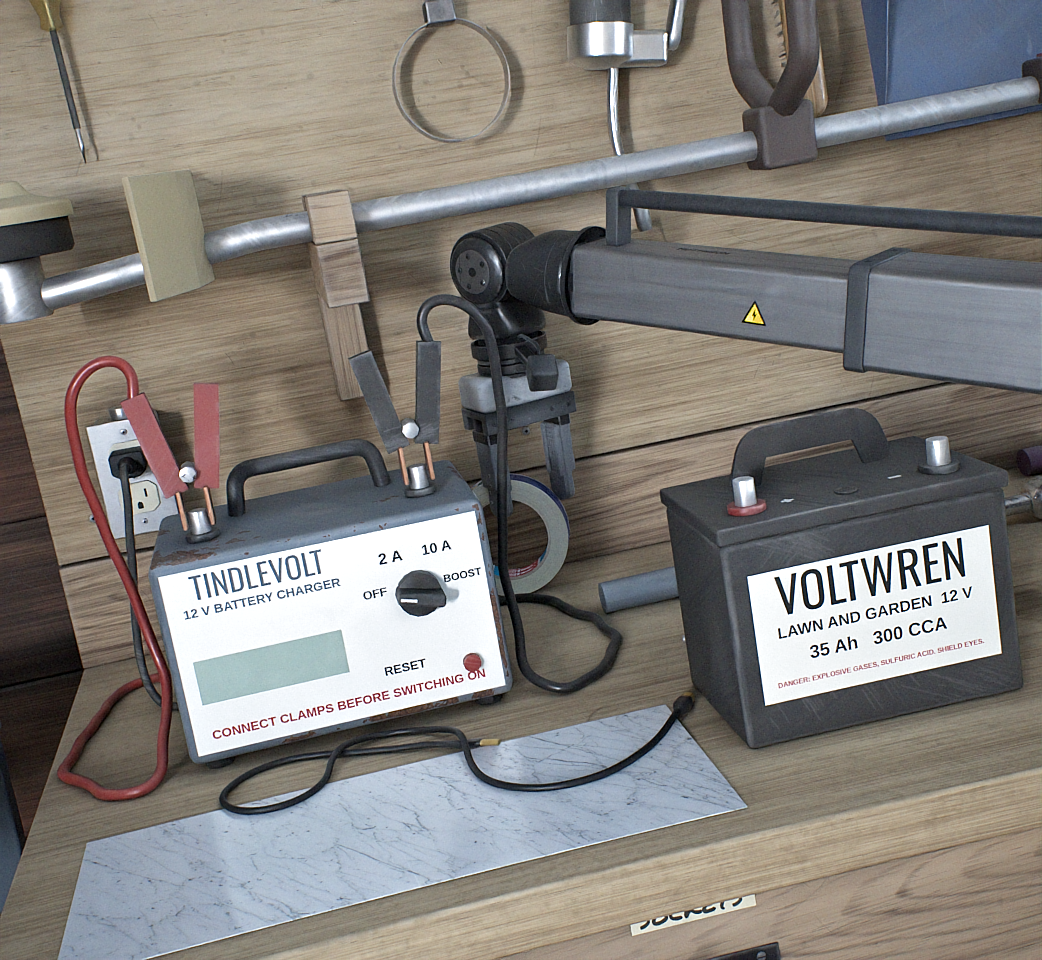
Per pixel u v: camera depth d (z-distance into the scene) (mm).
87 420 1332
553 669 1161
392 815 953
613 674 1130
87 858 974
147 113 1288
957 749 917
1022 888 926
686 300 1141
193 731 1064
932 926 921
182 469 1068
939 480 949
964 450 1485
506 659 1098
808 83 1179
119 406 1310
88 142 1284
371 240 1344
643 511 1438
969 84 1364
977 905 923
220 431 1355
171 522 1165
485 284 1254
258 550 1047
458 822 927
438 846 901
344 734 1105
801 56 1158
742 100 1379
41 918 908
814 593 943
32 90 1268
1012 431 1490
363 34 1307
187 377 1340
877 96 1350
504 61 1300
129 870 945
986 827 878
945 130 1421
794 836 857
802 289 1077
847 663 958
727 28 1296
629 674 1124
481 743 1027
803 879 864
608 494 1428
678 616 1233
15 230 1112
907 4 1354
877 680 964
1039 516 1315
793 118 1226
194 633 1049
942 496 943
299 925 841
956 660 971
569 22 1336
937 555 953
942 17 1359
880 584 950
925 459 1005
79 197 1292
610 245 1194
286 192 1322
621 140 1367
